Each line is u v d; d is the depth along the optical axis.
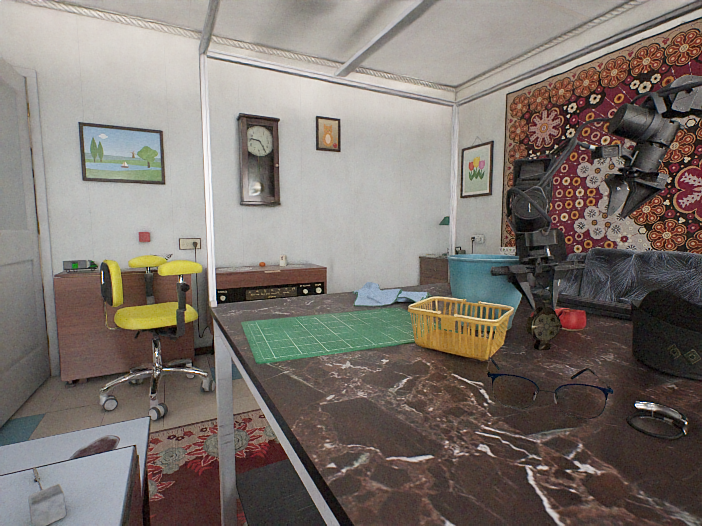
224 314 1.000
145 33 2.659
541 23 2.695
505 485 0.334
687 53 2.176
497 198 3.499
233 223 3.047
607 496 0.320
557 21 2.669
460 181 3.934
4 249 2.024
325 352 0.686
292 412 0.467
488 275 0.789
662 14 0.876
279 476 1.190
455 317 0.639
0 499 0.463
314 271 2.987
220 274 2.660
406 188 3.772
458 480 0.341
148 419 0.944
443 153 3.942
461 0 2.420
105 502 0.457
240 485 1.149
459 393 0.520
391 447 0.392
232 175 3.010
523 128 3.197
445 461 0.369
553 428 0.429
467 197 3.827
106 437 0.863
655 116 0.723
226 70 2.920
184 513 1.328
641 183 0.729
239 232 3.074
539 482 0.338
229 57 1.073
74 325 2.373
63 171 2.520
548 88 2.975
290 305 1.115
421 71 3.517
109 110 2.605
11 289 2.090
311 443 0.400
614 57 2.528
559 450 0.386
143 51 2.664
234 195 3.031
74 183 2.553
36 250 2.449
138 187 2.724
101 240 2.652
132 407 2.128
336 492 0.326
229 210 3.024
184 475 1.532
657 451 0.384
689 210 2.202
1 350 1.950
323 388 0.537
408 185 3.780
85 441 0.847
